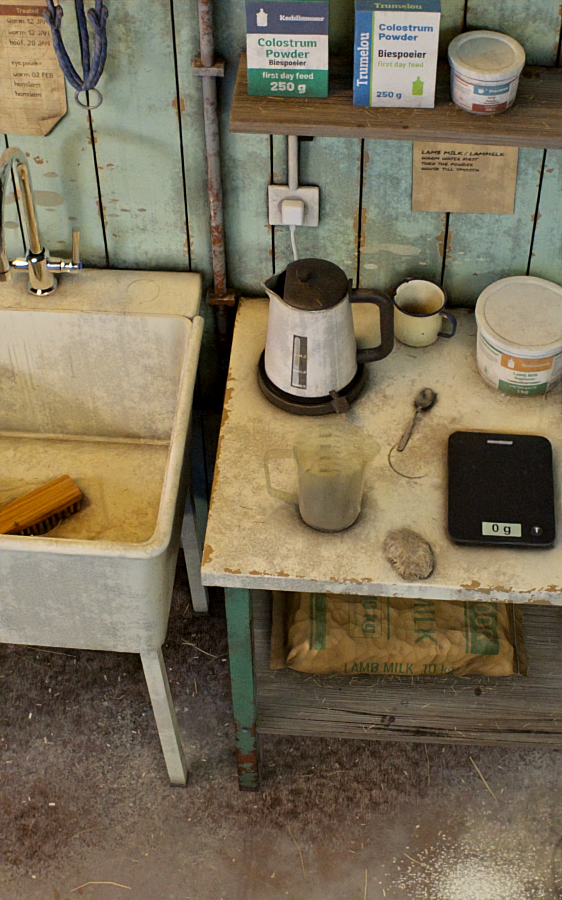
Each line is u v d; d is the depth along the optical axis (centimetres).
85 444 275.1
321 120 212.2
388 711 270.4
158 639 246.5
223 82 229.0
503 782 288.5
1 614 242.0
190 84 229.8
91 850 280.2
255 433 243.5
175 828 283.3
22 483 269.3
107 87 231.6
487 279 256.7
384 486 235.9
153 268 261.5
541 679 274.0
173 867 277.8
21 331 257.8
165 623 247.3
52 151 242.6
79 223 254.5
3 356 262.7
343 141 236.2
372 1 202.8
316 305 231.5
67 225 255.1
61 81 231.0
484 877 275.2
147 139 239.2
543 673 274.9
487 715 269.3
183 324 252.9
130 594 232.9
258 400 248.1
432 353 254.5
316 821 283.7
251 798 287.2
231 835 282.2
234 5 217.8
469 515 229.7
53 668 307.1
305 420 245.1
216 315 265.8
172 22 221.5
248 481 237.0
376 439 242.3
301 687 274.0
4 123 238.4
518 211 244.2
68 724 298.4
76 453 273.7
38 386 267.5
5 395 269.9
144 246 257.6
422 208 245.3
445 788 288.0
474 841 280.3
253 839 281.9
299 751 293.9
